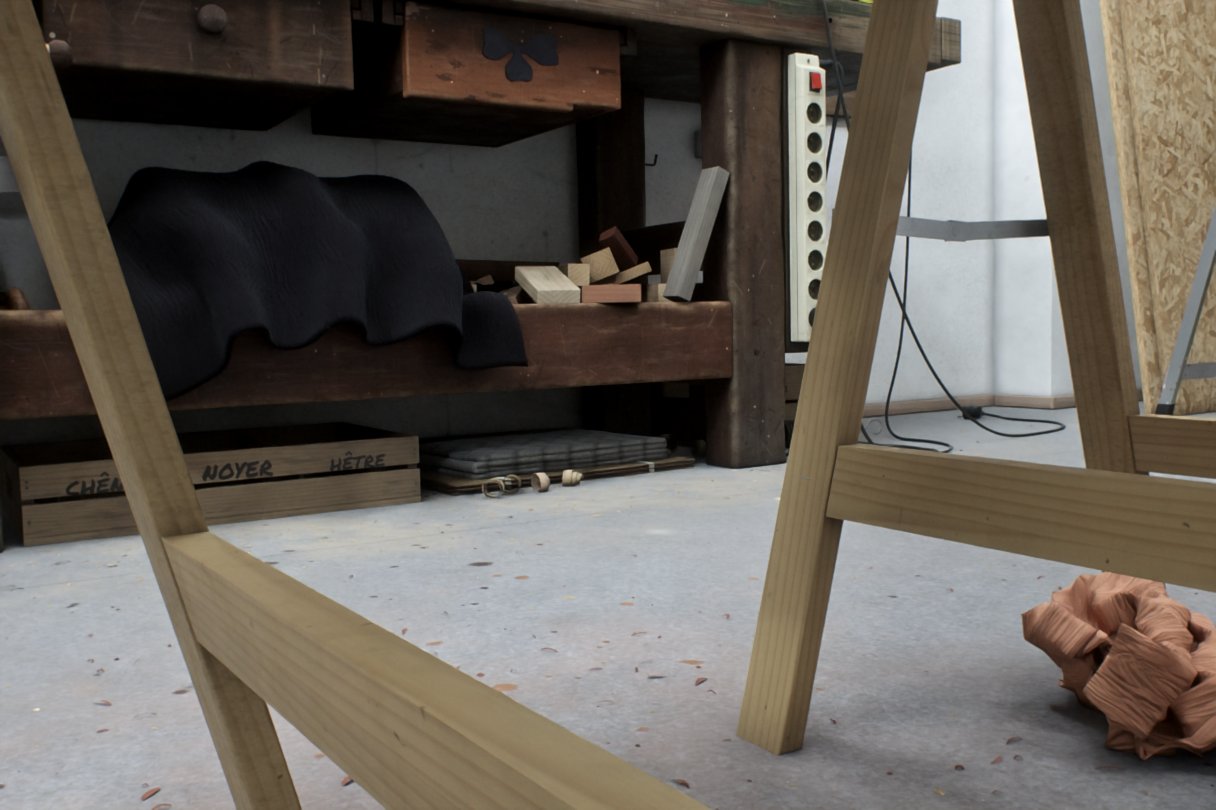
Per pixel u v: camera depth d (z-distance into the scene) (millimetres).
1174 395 2748
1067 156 858
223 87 1701
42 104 427
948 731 752
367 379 1690
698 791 665
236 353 1585
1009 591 1125
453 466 1945
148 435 454
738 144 2043
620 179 2446
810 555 727
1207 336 3001
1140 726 687
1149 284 2911
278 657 348
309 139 2221
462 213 2407
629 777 206
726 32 1990
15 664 954
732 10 1994
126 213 1602
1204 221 3037
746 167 2056
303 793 675
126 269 1535
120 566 1344
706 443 2148
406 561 1335
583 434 2220
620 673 892
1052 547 581
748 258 2070
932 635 977
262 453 1645
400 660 281
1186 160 3014
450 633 1019
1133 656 701
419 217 1790
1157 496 538
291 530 1557
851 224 755
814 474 738
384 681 264
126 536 1541
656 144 2666
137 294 1508
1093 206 854
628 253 2124
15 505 1562
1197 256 3006
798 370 2521
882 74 758
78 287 437
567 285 1924
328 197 1697
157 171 1658
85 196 437
